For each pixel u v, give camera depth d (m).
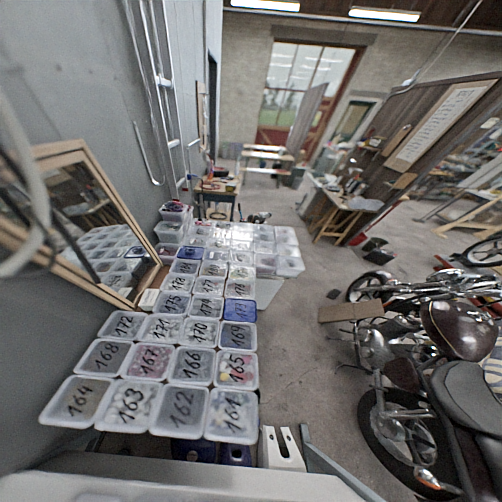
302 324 1.755
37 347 0.540
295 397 1.303
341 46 4.640
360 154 2.758
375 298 1.557
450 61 4.584
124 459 0.777
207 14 1.548
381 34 4.315
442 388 0.797
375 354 1.231
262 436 1.083
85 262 0.552
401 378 0.969
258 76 5.103
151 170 1.041
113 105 0.677
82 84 0.543
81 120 0.559
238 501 0.531
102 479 0.552
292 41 4.635
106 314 0.847
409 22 4.136
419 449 0.887
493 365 1.191
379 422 0.975
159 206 1.228
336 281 2.244
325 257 2.605
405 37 4.324
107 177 0.708
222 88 5.385
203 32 1.510
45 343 0.564
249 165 6.441
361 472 1.049
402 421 1.008
